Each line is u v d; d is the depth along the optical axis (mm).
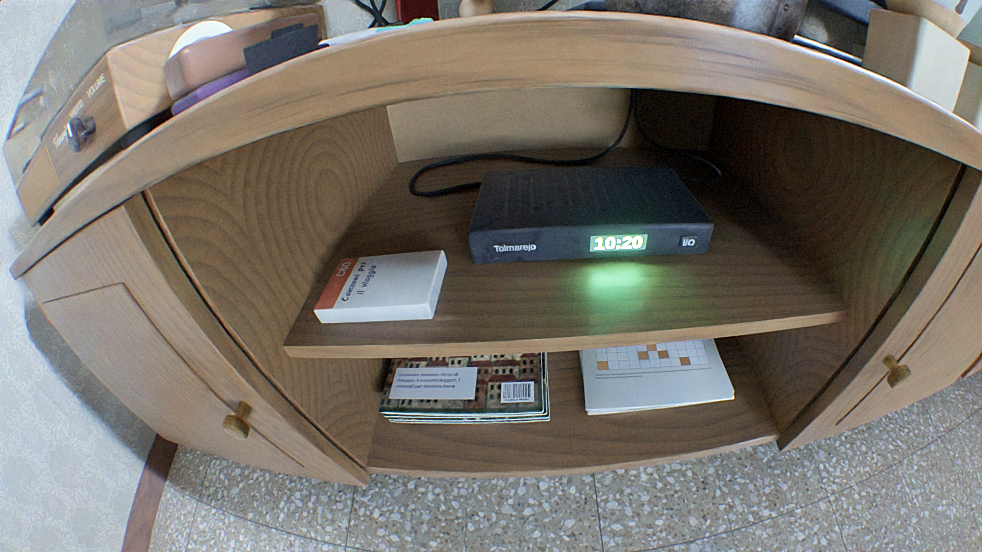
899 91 82
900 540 339
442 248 335
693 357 465
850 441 506
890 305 226
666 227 298
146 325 139
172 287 128
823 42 415
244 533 356
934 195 162
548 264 315
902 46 118
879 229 225
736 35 77
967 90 124
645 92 479
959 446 429
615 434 398
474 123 492
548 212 309
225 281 177
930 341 242
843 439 512
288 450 279
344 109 82
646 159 503
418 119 475
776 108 344
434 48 75
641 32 77
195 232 146
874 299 237
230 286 182
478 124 494
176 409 226
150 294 125
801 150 316
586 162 487
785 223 366
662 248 313
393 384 409
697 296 285
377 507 448
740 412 411
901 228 200
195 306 148
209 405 213
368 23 372
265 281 223
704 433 393
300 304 272
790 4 109
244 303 197
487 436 395
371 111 405
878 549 343
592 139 528
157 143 67
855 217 253
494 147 523
